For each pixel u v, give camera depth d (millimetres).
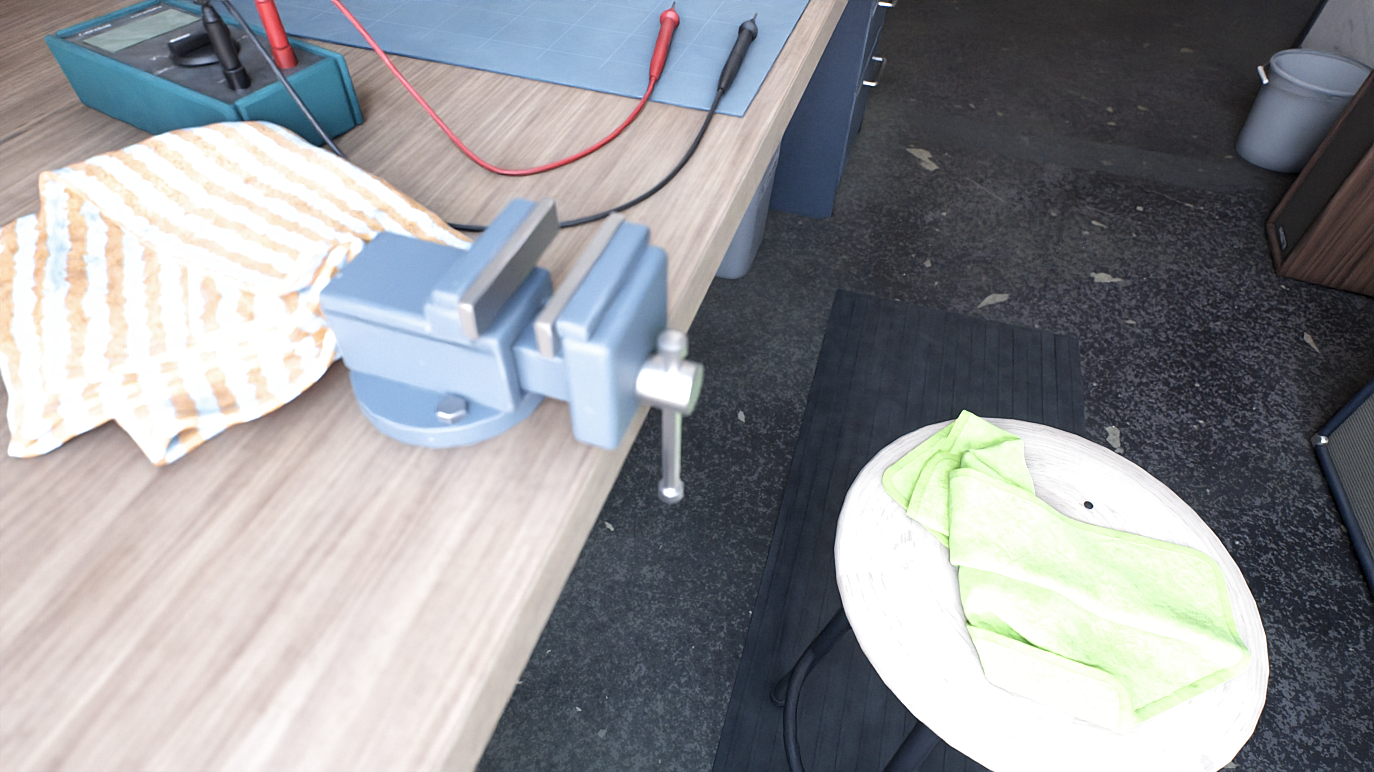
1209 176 2185
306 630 265
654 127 510
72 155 469
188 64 456
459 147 468
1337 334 1734
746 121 518
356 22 441
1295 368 1655
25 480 305
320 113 471
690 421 1511
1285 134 2133
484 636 265
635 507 1370
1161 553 609
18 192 441
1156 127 2377
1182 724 521
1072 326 1731
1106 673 524
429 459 317
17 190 442
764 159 529
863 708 1132
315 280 332
